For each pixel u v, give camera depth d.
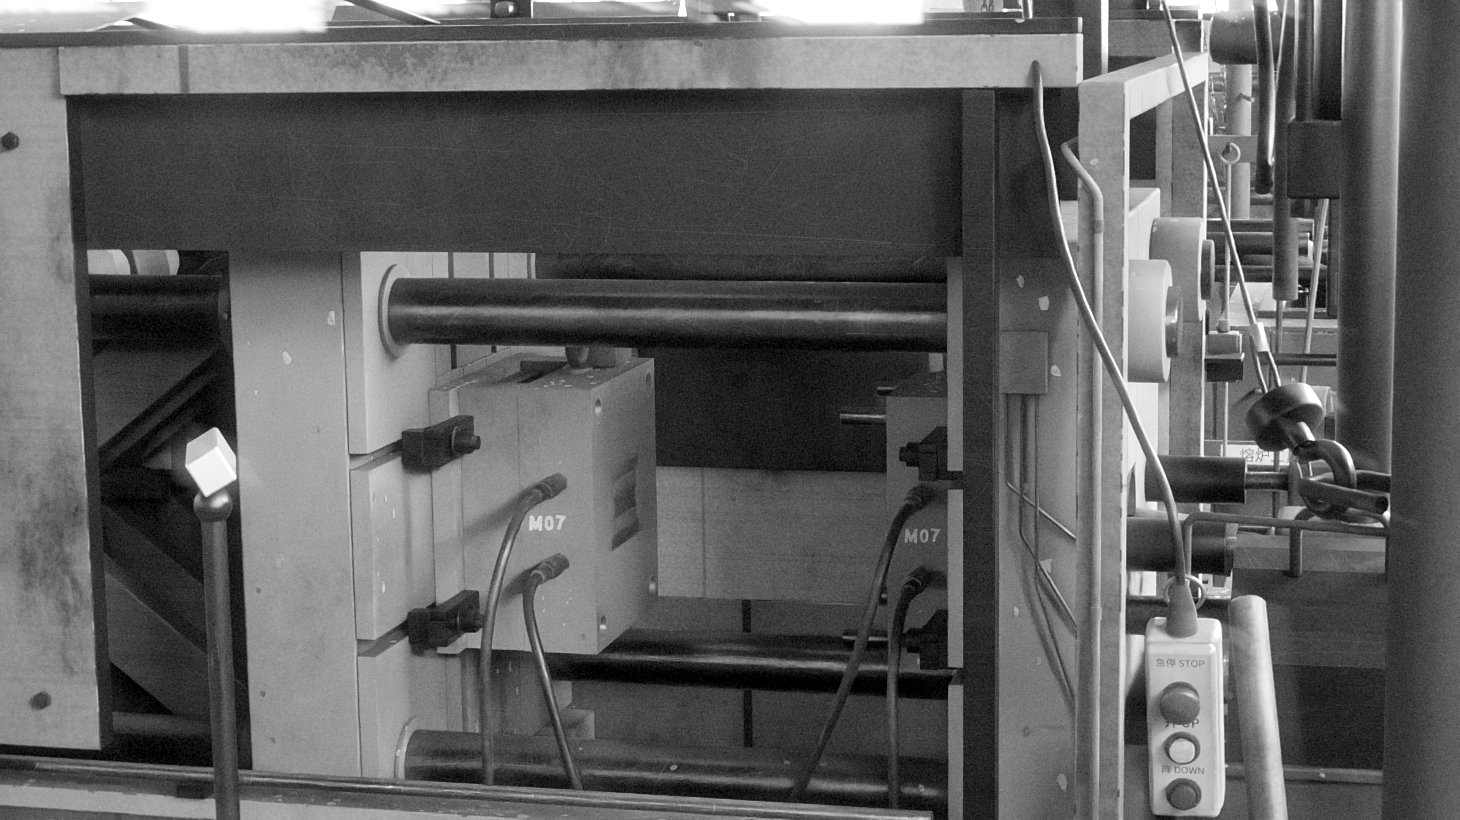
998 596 2.453
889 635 2.876
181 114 2.582
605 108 2.477
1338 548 2.575
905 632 2.871
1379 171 2.591
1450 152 2.027
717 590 3.714
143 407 3.021
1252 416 2.285
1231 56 6.362
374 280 2.769
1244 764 2.413
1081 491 2.384
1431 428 2.067
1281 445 2.302
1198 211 3.356
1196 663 2.167
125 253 3.196
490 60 2.455
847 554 3.660
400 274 2.826
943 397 2.821
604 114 2.478
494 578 2.774
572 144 2.491
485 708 2.788
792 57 2.386
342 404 2.762
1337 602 2.518
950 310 2.590
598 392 2.944
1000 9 6.784
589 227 2.499
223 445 1.909
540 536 2.956
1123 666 2.425
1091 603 2.386
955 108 2.398
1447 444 2.062
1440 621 2.085
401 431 2.856
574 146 2.490
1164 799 2.227
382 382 2.798
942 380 2.935
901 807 2.740
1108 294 2.350
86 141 2.611
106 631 2.689
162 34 2.535
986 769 2.457
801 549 3.675
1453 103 2.021
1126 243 2.358
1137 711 3.060
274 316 2.765
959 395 2.601
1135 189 3.175
